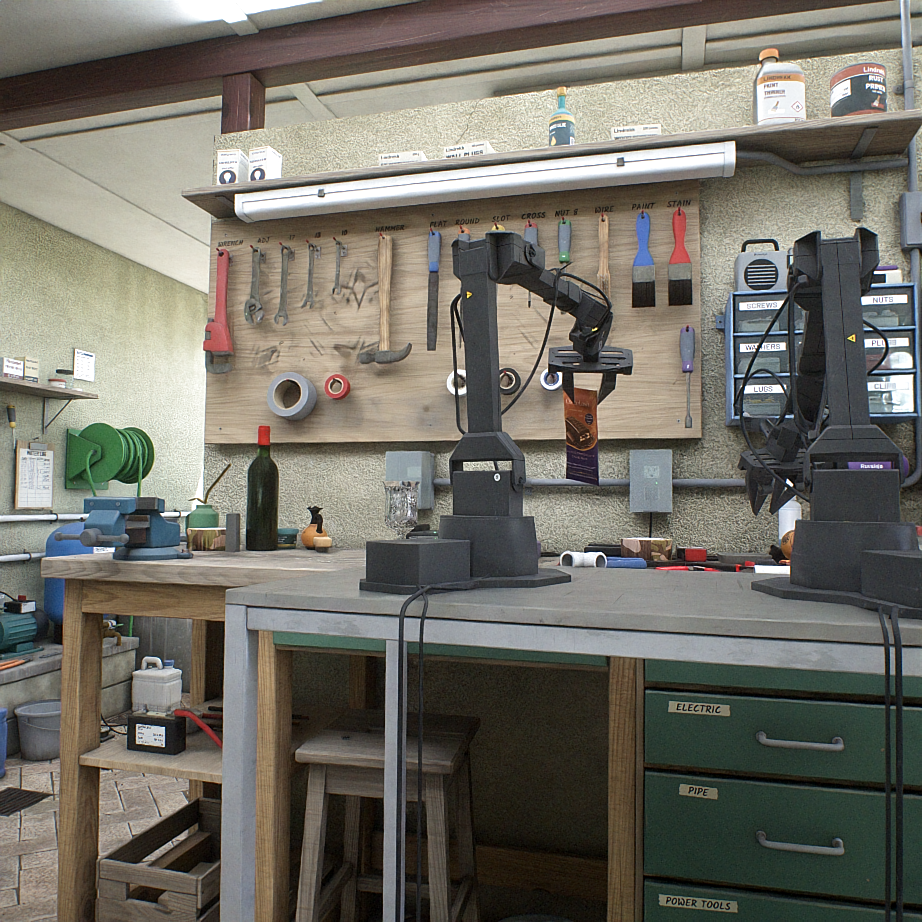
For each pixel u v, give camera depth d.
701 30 2.095
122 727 3.348
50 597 3.442
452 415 1.865
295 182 1.862
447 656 1.326
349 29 2.051
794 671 1.161
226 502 2.067
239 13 2.040
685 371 1.679
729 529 1.720
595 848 1.760
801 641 0.658
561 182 1.716
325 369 1.962
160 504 1.523
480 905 1.825
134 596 1.503
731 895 1.167
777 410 1.599
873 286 1.525
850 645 0.644
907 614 0.672
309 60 2.079
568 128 1.756
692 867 1.184
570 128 1.758
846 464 1.515
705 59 2.253
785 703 1.162
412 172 1.796
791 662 0.659
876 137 1.585
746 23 2.076
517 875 1.758
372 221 1.949
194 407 4.807
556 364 1.357
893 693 1.123
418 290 1.906
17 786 2.636
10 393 3.440
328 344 1.963
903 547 0.795
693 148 1.628
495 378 0.983
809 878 1.139
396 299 1.920
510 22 1.931
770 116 1.618
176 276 4.555
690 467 1.750
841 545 0.806
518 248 0.982
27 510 3.530
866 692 1.133
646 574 1.068
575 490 1.818
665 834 1.198
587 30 1.929
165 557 1.523
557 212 1.823
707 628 0.681
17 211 3.475
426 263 1.904
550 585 0.921
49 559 1.522
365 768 1.402
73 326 3.814
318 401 1.962
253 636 0.848
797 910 1.141
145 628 4.047
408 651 1.326
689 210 1.742
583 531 1.809
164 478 4.514
